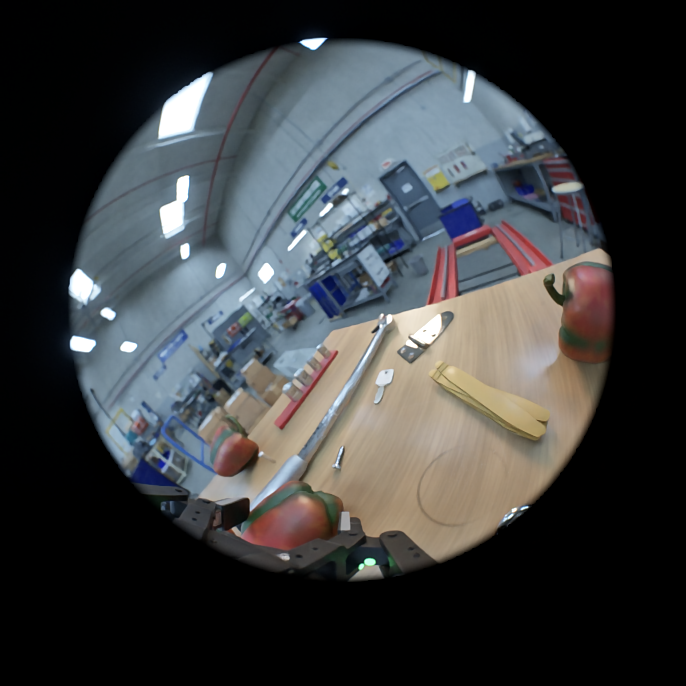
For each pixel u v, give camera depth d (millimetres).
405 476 94
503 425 74
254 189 6032
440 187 3290
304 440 194
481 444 78
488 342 145
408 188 3853
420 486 79
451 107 1651
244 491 139
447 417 118
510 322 138
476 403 102
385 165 3546
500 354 124
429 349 204
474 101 1164
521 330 120
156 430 2147
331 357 340
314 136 3667
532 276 145
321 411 231
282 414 264
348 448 151
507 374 104
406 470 98
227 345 5930
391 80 1639
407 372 198
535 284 134
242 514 52
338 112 2870
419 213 4165
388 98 2060
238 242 9057
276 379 1632
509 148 1549
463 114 1641
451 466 79
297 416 250
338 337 417
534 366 86
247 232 8072
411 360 207
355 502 90
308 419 230
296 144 4044
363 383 232
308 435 200
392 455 119
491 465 59
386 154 3355
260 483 147
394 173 3745
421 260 2511
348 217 3185
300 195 5354
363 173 4005
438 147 2613
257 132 4029
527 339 108
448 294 861
